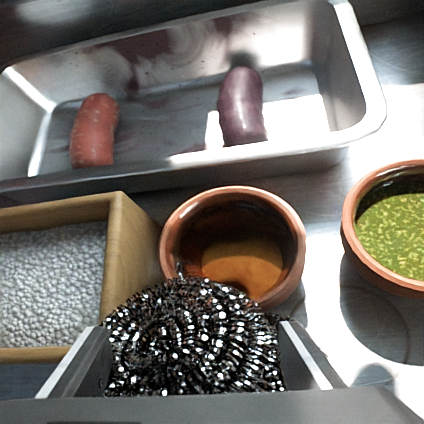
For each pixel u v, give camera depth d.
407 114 0.280
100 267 0.228
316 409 0.075
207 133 0.317
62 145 0.353
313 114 0.299
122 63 0.331
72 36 0.341
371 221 0.206
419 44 0.309
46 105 0.371
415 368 0.202
